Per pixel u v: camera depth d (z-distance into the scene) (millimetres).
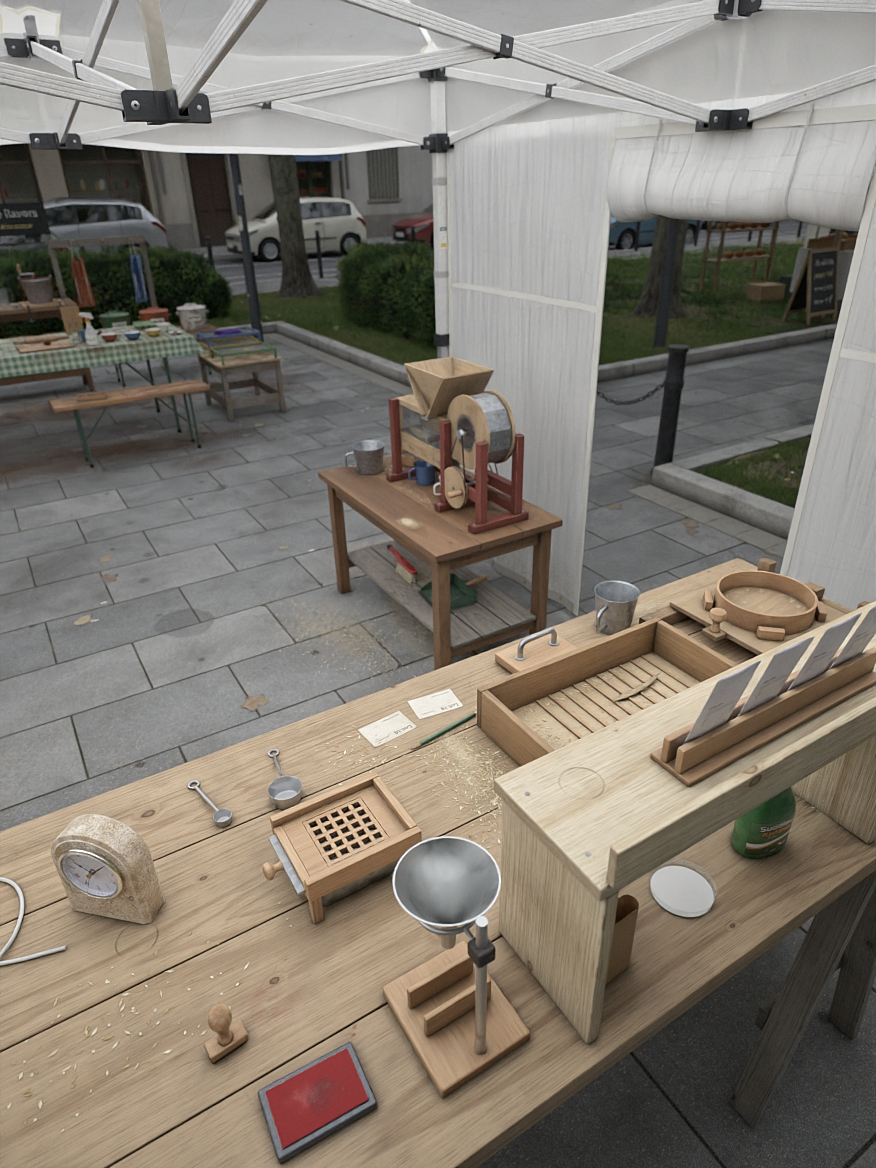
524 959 928
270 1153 757
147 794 1207
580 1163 1481
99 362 5378
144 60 2518
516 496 2714
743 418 5933
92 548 4047
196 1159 754
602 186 2462
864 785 1063
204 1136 772
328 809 1075
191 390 5317
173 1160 753
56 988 918
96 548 4046
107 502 4633
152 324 5940
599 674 1452
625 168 2337
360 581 3651
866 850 1078
